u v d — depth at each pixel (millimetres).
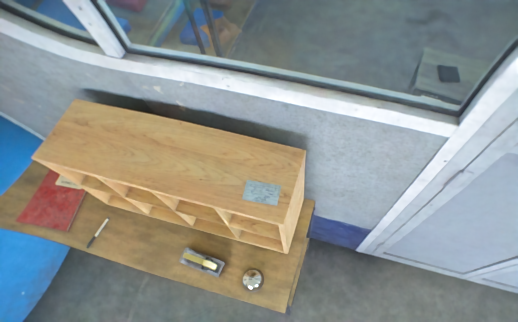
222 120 913
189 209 952
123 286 1806
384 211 1193
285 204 759
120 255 1094
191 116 942
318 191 1191
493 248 1243
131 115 878
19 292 1674
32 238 1642
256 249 1087
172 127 857
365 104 681
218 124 941
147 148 833
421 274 1781
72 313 1753
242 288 1037
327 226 1570
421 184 924
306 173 1076
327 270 1805
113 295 1787
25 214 1144
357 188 1074
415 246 1496
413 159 824
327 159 948
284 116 808
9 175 1473
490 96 558
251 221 931
